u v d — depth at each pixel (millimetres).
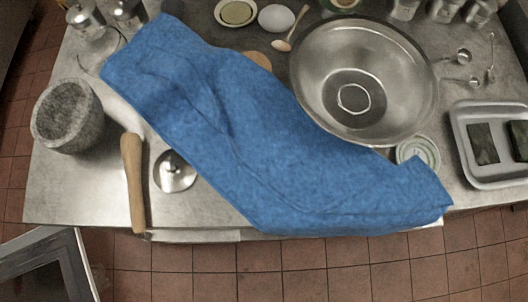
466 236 1313
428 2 659
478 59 638
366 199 513
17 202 1395
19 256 1085
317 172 545
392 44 562
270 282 1277
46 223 526
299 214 523
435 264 1278
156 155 568
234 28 663
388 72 591
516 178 519
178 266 1301
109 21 687
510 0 659
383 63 592
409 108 543
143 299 1251
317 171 546
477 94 605
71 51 662
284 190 530
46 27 1807
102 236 1343
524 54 651
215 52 594
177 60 551
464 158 534
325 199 529
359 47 595
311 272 1288
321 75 602
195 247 1329
